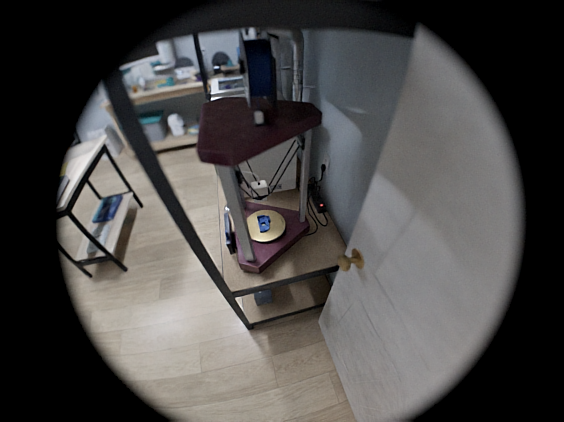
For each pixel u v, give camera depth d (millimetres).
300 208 950
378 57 550
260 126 531
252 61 466
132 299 1401
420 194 328
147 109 2655
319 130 1111
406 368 457
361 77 654
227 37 2321
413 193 346
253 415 984
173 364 1139
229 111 605
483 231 235
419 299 379
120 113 280
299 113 590
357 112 731
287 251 977
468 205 250
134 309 1352
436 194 300
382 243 468
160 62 2346
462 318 285
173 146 2665
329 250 981
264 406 1018
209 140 483
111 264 1587
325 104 969
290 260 945
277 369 1149
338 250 981
